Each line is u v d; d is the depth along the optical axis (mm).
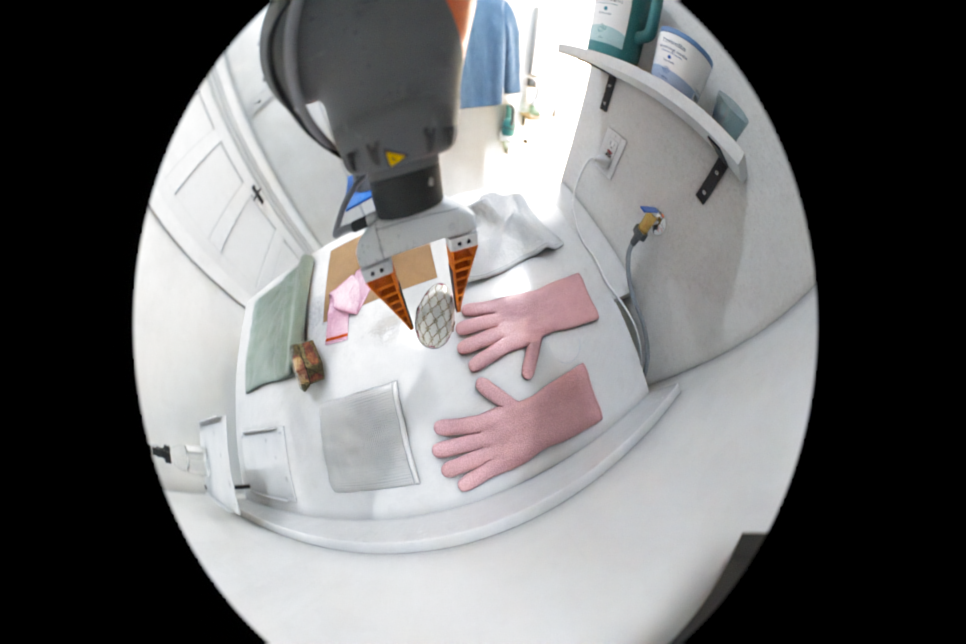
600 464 198
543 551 115
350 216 1304
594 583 54
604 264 428
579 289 384
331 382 320
